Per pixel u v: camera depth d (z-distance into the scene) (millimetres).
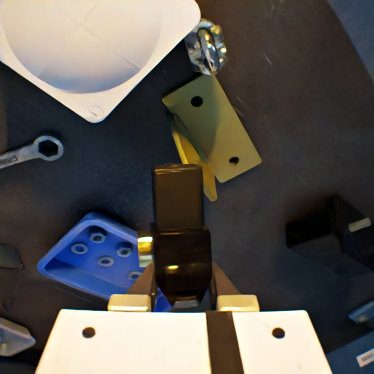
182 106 310
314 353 138
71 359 132
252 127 342
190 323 154
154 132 329
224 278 204
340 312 655
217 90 305
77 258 426
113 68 221
